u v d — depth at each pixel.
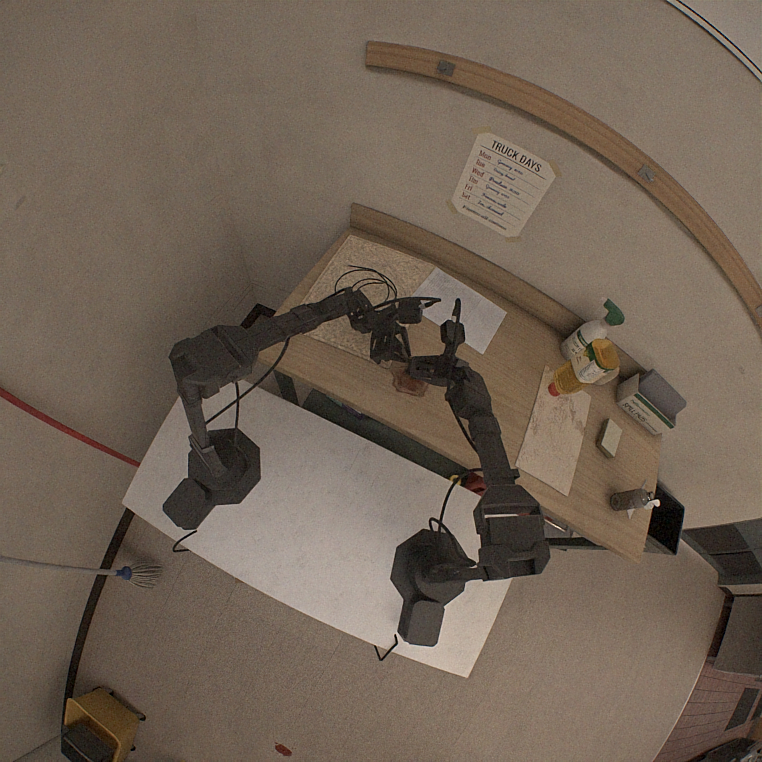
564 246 0.686
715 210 0.258
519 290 0.897
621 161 0.354
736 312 0.427
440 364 0.658
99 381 0.954
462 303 0.933
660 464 1.207
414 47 0.297
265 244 1.245
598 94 0.223
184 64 0.321
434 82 0.402
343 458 0.850
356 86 0.470
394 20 0.219
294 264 1.308
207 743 1.288
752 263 0.263
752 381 0.521
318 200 0.921
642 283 0.621
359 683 1.468
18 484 0.710
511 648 1.569
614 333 0.833
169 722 1.288
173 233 0.906
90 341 0.827
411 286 0.924
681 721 1.451
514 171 0.563
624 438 0.897
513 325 0.937
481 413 0.519
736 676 1.566
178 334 1.271
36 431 0.738
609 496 0.846
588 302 0.800
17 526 0.736
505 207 0.676
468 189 0.678
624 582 1.711
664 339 0.714
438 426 0.834
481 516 0.420
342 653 1.497
